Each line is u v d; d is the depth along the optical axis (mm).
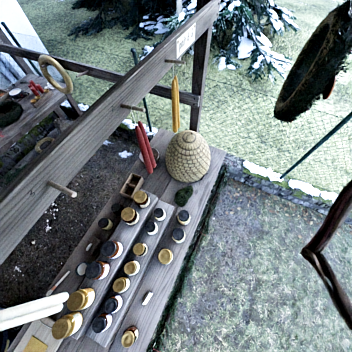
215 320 1415
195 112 1112
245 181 2006
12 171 1865
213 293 1512
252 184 2004
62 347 736
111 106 325
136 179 1162
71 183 2024
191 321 1410
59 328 601
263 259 1655
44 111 1546
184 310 1447
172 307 898
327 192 1701
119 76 1092
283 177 1802
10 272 1550
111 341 753
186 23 487
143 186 1142
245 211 1893
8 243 233
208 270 1602
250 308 1459
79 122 279
